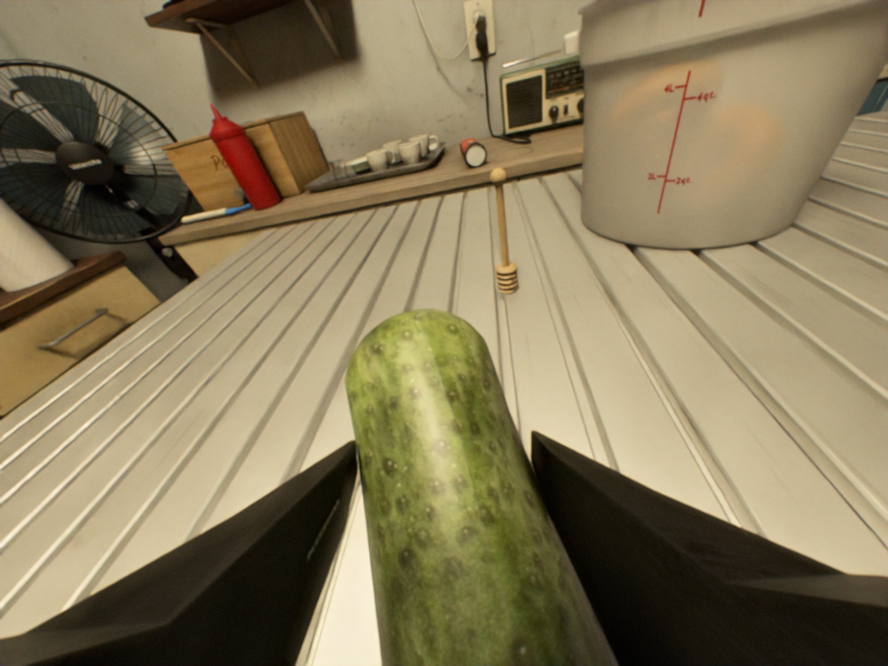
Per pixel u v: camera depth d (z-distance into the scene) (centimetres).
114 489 21.4
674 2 19.5
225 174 85.5
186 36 89.3
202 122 103.5
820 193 31.4
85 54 94.0
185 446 22.5
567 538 7.1
